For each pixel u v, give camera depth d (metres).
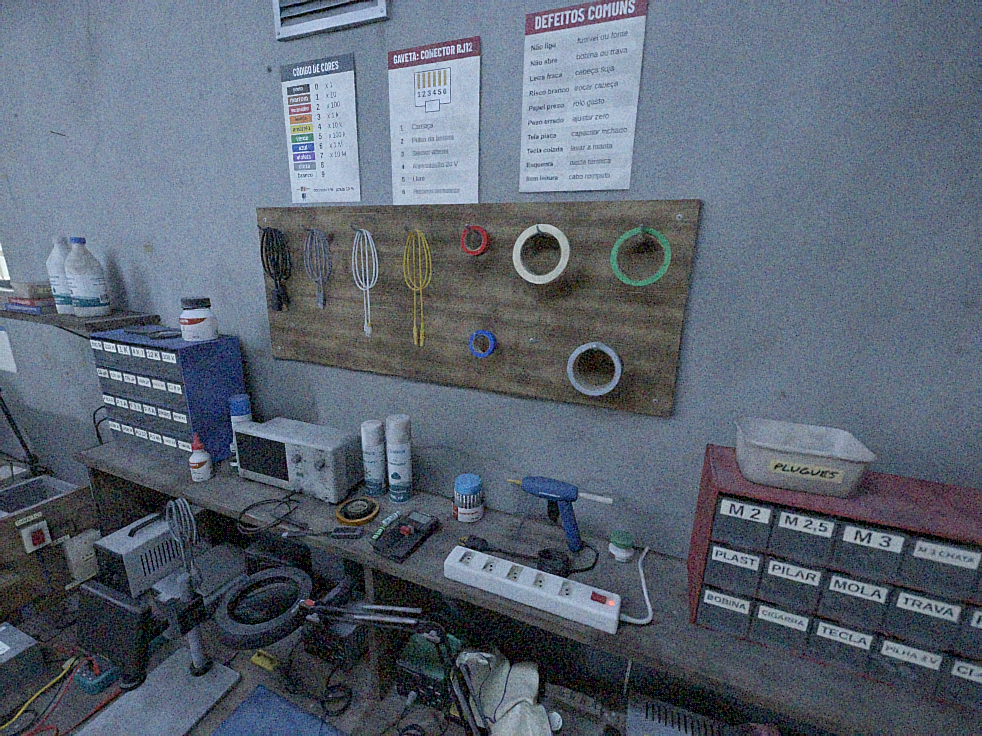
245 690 0.971
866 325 0.693
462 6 0.817
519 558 0.832
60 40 1.273
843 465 0.585
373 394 1.126
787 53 0.653
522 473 1.007
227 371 1.165
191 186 1.205
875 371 0.702
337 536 0.872
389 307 1.024
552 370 0.902
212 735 0.879
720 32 0.678
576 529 0.849
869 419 0.721
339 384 1.164
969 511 0.580
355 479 1.038
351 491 1.046
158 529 1.264
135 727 0.881
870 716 0.560
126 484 1.309
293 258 1.103
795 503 0.591
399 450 0.965
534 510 1.018
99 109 1.277
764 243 0.720
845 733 0.553
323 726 0.900
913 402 0.693
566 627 0.684
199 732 0.886
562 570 0.773
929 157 0.619
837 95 0.642
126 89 1.214
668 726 0.835
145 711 0.911
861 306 0.690
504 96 0.825
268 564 1.116
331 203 1.037
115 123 1.265
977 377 0.655
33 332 1.741
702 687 0.956
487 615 1.152
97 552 1.200
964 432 0.677
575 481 0.958
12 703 0.933
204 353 1.101
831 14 0.624
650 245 0.774
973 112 0.592
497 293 0.909
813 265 0.701
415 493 1.043
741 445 0.661
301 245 1.083
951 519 0.561
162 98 1.169
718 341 0.781
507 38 0.799
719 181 0.724
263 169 1.092
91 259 1.290
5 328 1.826
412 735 0.877
